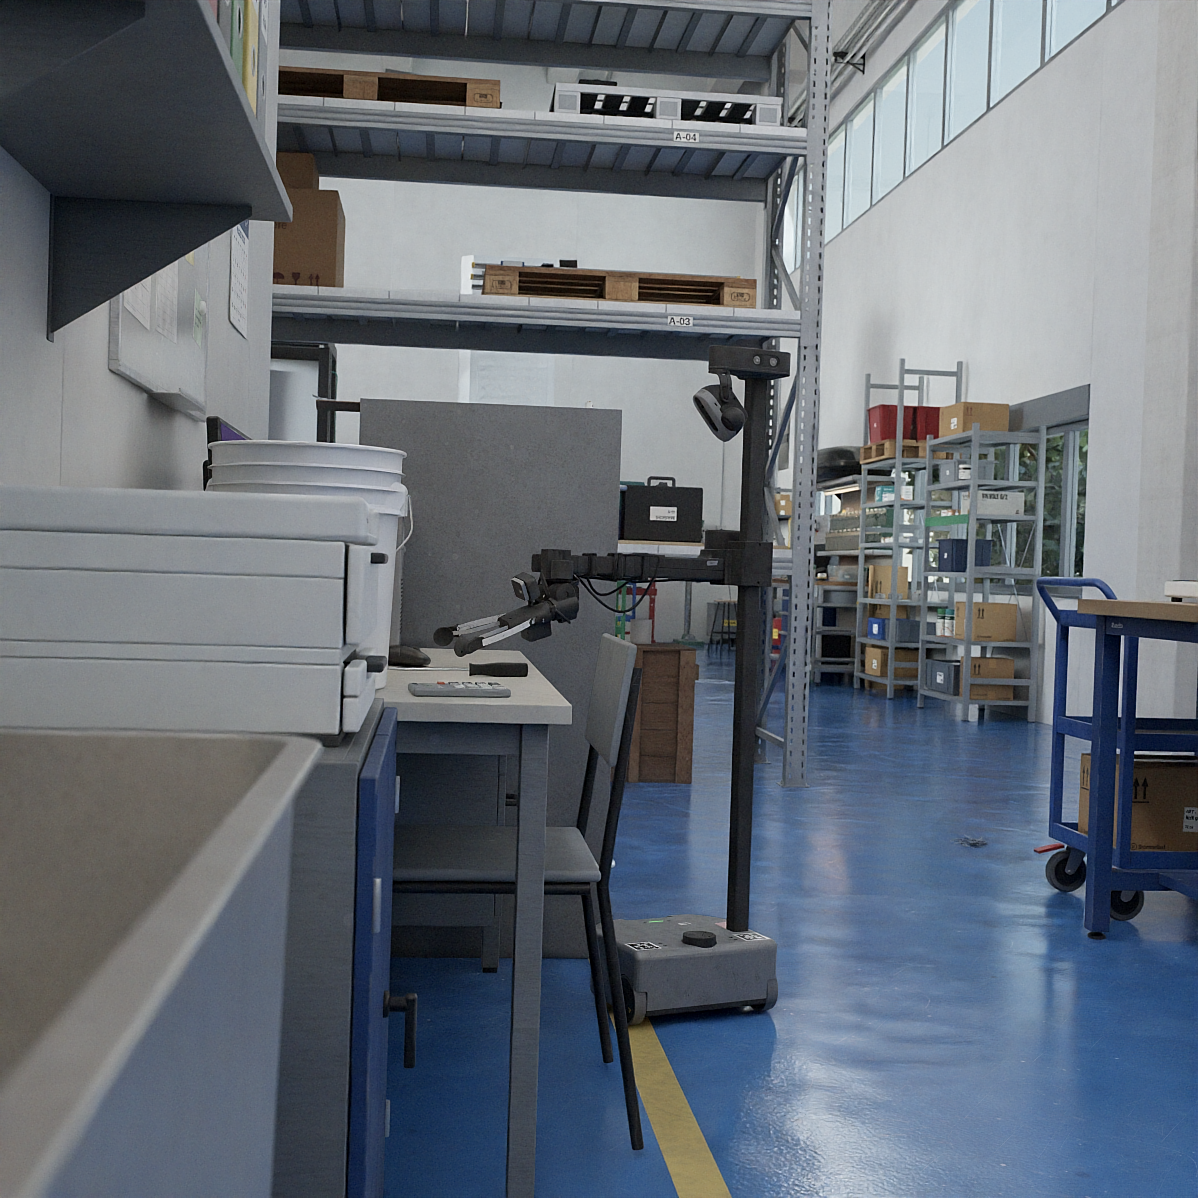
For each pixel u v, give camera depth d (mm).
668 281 6800
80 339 2171
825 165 6749
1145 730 4702
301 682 1520
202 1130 459
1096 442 9623
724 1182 2356
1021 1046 3098
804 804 6292
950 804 6425
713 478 20491
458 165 7426
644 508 6927
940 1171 2428
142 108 1590
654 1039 3064
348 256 19917
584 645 3666
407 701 2171
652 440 20392
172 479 2951
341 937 1411
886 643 12101
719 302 7105
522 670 2713
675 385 20408
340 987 1412
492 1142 2490
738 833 3316
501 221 20114
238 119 1618
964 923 4196
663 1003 3138
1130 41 9312
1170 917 4358
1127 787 4231
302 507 1516
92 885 727
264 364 4407
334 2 6986
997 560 18019
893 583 11978
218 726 1513
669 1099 2718
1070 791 6951
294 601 1518
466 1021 3146
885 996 3436
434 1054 2927
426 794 3081
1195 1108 2762
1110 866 4053
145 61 1438
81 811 726
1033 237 10760
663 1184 2341
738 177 7517
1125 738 4227
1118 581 9253
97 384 2287
